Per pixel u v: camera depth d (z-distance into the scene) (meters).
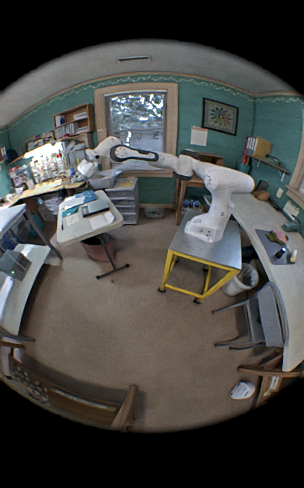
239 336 0.727
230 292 1.019
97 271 1.307
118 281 1.229
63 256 1.440
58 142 1.184
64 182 1.332
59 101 0.686
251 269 0.962
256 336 0.423
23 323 0.707
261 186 1.018
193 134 1.242
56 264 1.343
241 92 0.502
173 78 0.570
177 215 1.739
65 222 0.815
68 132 1.073
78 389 0.313
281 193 0.894
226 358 0.586
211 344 0.728
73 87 0.539
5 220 0.632
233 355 0.592
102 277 1.256
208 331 0.827
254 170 1.279
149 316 0.972
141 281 1.234
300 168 0.524
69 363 0.537
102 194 1.116
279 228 0.735
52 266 1.316
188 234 0.686
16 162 1.304
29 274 0.965
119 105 0.948
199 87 0.640
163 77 0.568
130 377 0.524
